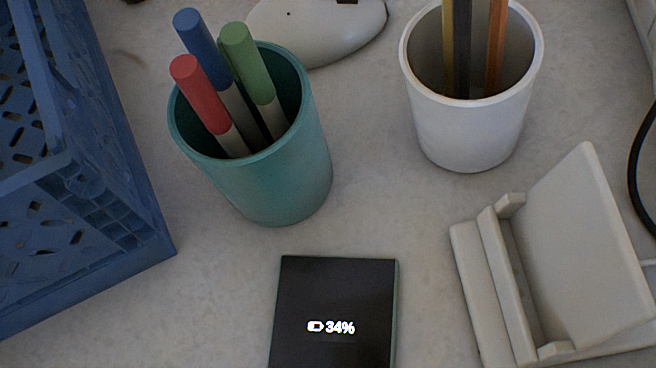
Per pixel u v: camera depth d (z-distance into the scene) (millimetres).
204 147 376
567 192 315
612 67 409
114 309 403
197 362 379
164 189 433
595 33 422
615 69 408
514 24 347
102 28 505
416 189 399
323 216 403
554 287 326
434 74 396
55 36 393
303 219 400
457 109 324
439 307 366
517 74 373
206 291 397
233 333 382
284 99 388
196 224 417
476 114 326
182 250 411
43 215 323
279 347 365
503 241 349
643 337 329
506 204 347
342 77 444
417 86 329
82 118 363
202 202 423
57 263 364
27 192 301
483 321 347
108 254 378
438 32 367
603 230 291
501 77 392
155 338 390
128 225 367
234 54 291
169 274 406
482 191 390
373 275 372
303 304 373
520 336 329
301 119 322
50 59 490
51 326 406
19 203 308
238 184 341
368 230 394
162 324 393
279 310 374
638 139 354
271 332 371
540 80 415
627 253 280
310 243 397
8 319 389
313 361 358
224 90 338
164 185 434
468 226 370
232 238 408
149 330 393
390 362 351
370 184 406
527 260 348
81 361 393
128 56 488
